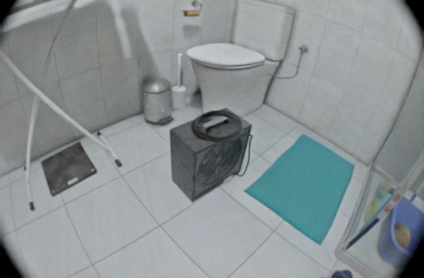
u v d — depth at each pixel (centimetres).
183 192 91.9
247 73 113.1
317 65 122.4
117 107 124.0
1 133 68.8
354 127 117.3
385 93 92.6
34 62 70.8
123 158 105.2
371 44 88.3
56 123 96.3
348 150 125.8
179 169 85.7
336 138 130.6
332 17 99.8
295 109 148.6
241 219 84.2
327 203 91.1
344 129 123.7
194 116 143.0
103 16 86.8
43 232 61.6
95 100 109.9
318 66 122.2
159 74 134.9
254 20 123.9
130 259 64.1
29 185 76.2
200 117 83.5
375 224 50.5
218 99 124.1
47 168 87.1
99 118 117.7
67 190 82.5
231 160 94.2
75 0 58.3
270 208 88.4
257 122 144.9
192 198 86.8
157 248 69.9
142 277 59.2
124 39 103.6
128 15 96.7
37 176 83.9
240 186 98.9
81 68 93.7
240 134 80.4
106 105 117.3
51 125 94.1
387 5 68.0
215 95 122.0
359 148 118.5
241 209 88.4
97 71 101.9
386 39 79.0
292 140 132.3
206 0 126.2
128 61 113.3
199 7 126.1
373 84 97.2
